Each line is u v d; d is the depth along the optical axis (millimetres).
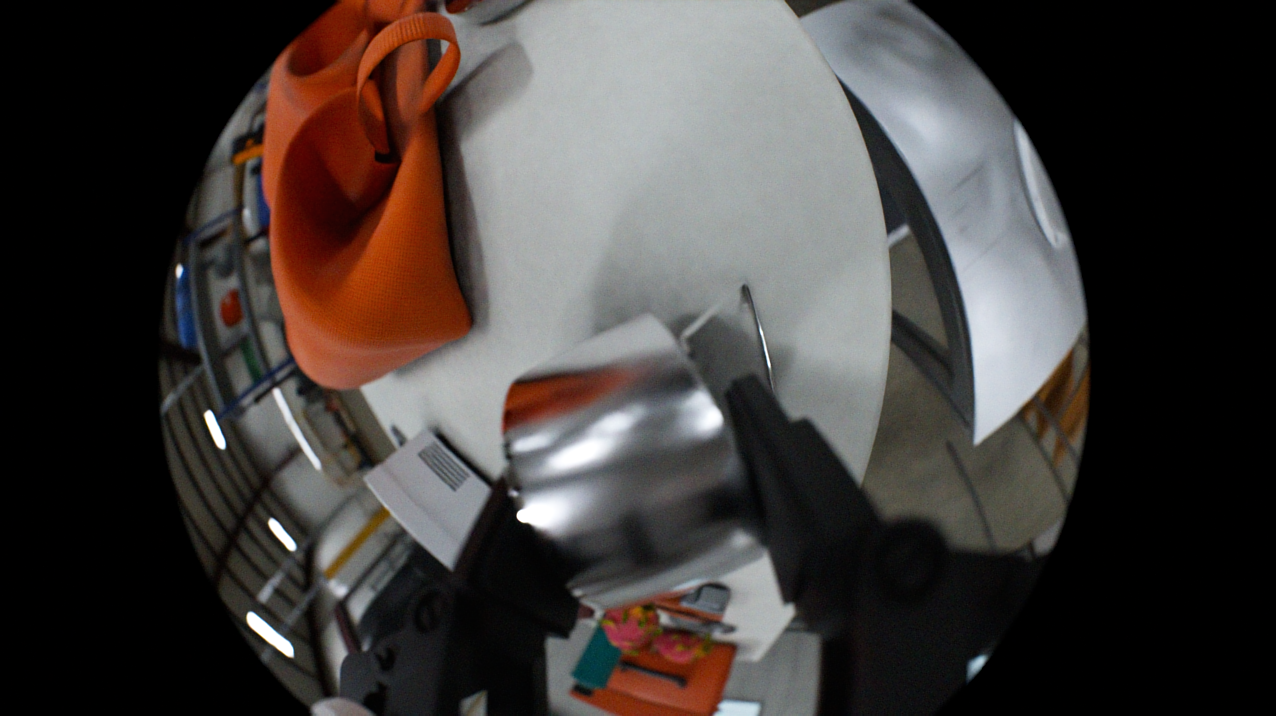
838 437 95
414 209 85
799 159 57
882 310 67
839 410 90
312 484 6537
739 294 87
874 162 110
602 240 96
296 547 3860
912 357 257
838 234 63
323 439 3696
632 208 86
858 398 84
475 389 181
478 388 178
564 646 2710
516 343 140
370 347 94
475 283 131
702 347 102
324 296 69
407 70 57
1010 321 61
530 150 86
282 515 4201
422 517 190
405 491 196
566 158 84
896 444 872
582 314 116
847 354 80
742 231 77
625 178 81
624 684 332
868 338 73
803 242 70
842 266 68
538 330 130
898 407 807
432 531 186
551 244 104
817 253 70
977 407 105
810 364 88
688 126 65
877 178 375
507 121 80
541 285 116
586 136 77
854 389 84
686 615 214
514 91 72
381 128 71
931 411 723
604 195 87
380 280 85
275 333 2618
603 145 77
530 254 110
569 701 1790
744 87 50
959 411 146
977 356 95
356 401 1176
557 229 100
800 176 60
